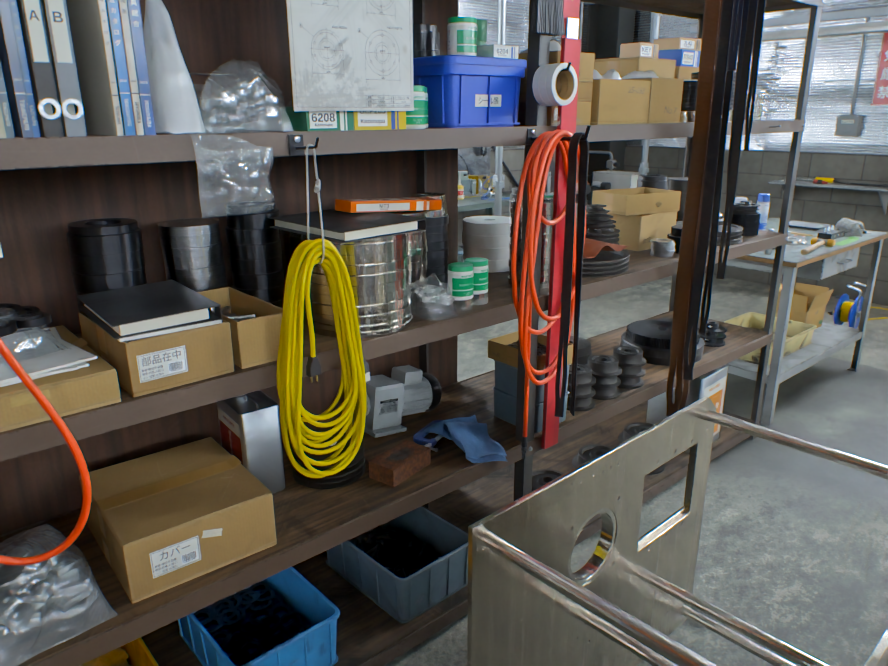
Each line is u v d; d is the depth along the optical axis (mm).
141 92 1215
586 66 1958
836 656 2021
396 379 2277
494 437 2189
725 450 3156
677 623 2126
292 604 2050
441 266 2087
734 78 2517
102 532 1570
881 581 2342
